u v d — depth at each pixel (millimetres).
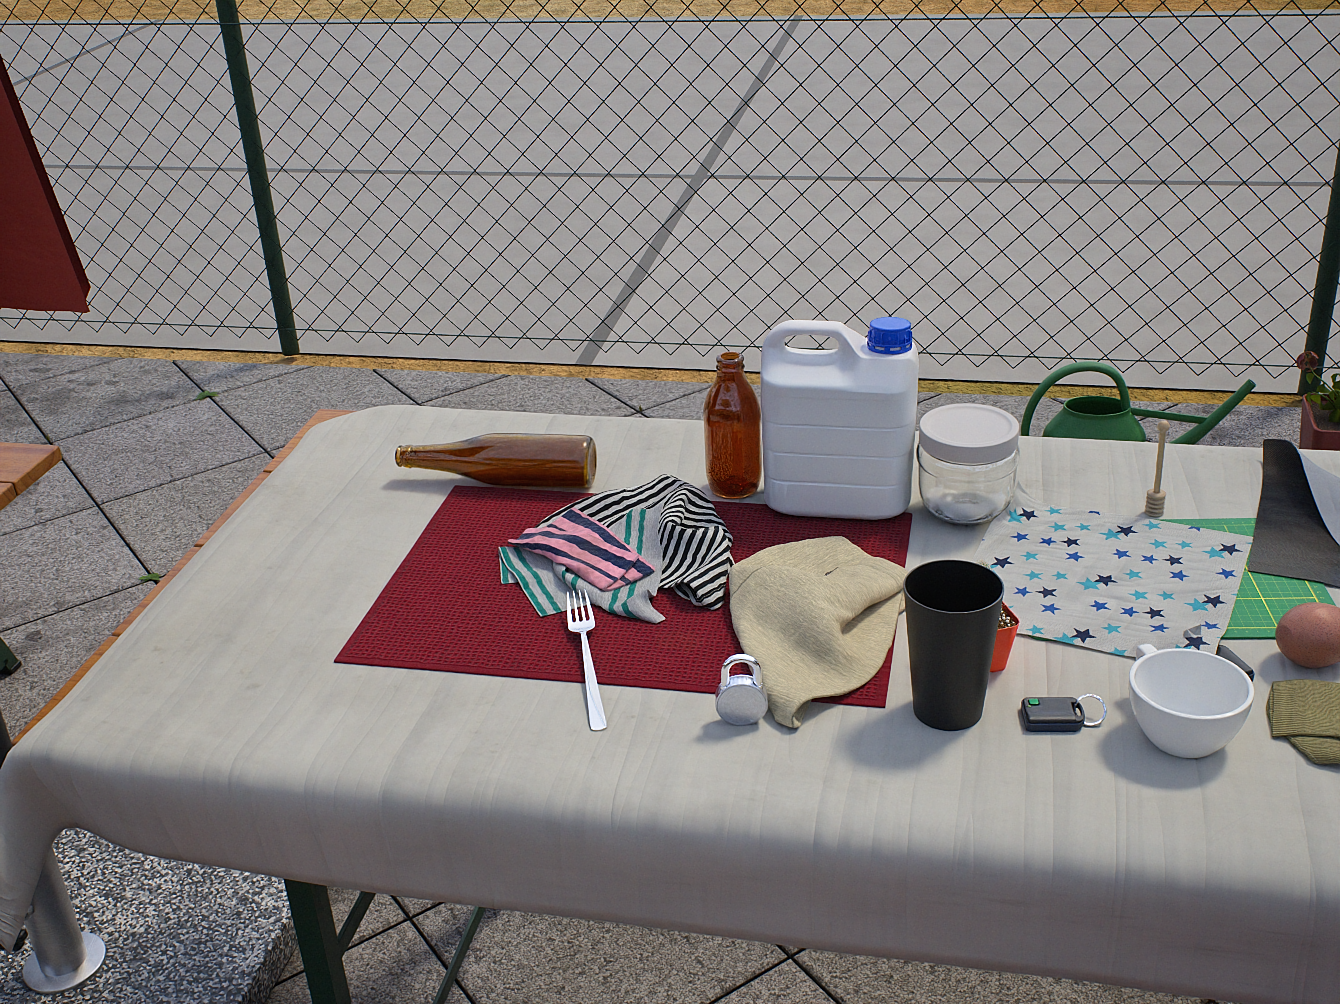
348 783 1307
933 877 1208
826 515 1640
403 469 1812
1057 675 1390
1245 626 1437
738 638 1450
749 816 1238
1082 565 1543
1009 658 1417
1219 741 1249
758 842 1231
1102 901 1184
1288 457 1687
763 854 1233
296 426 3702
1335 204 3335
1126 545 1572
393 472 1806
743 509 1681
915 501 1682
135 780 1345
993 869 1194
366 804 1301
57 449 2590
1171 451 1735
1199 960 1198
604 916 1315
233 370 4020
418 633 1500
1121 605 1476
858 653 1411
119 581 3107
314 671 1456
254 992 2062
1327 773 1253
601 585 1534
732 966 2118
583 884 1298
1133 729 1316
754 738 1329
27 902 1402
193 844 1383
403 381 3902
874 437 1589
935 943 1248
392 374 3944
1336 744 1265
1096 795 1236
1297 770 1259
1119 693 1362
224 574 1615
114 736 1374
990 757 1290
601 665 1436
